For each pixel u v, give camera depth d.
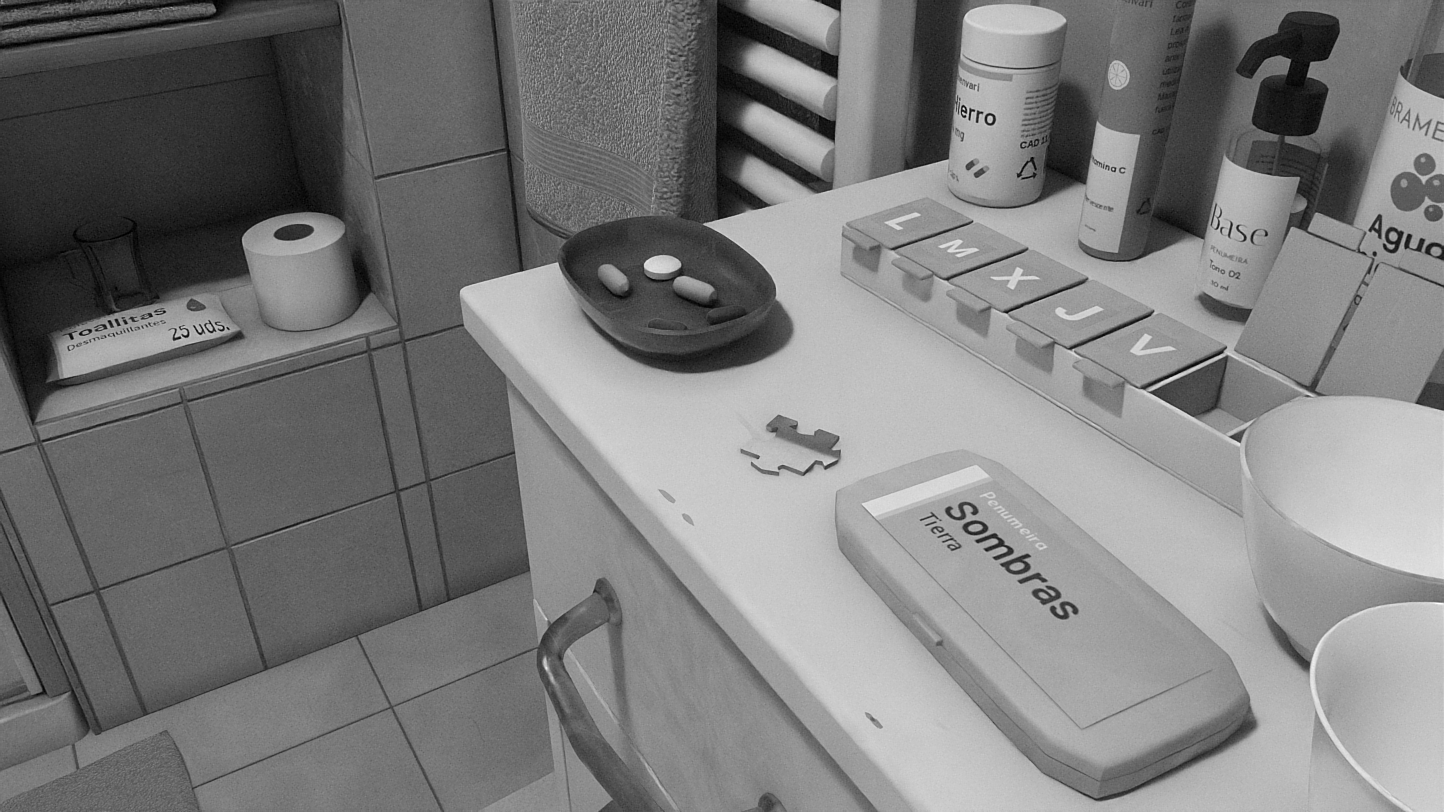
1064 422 0.432
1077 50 0.591
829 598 0.357
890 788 0.307
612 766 0.425
